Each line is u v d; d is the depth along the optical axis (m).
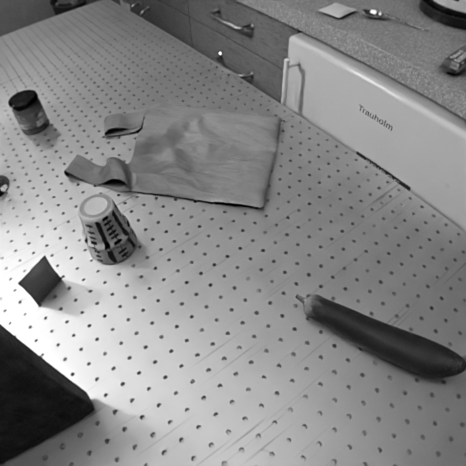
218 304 0.534
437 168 0.669
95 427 0.436
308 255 0.586
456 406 0.430
